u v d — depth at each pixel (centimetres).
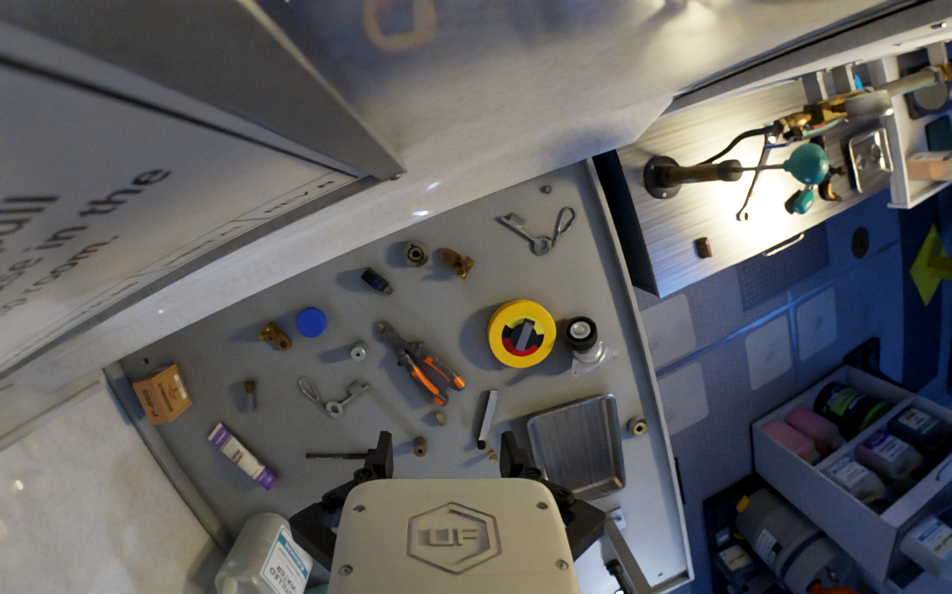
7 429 33.9
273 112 5.7
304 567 74.3
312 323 67.1
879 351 188.5
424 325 71.1
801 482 152.1
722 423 186.5
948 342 203.8
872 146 70.5
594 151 42.7
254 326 68.0
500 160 40.9
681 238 71.2
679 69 23.9
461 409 75.1
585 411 77.5
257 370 69.7
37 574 35.1
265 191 12.7
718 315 173.4
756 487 190.2
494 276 70.7
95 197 5.8
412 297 69.9
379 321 69.5
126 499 56.7
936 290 191.5
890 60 70.2
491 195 67.8
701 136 67.7
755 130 48.0
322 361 70.6
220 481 73.5
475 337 72.5
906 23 16.2
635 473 82.7
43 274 7.7
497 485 18.3
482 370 73.9
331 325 69.5
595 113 37.2
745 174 70.1
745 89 42.0
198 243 15.7
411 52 8.2
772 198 71.7
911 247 181.5
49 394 42.0
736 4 11.4
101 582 44.0
